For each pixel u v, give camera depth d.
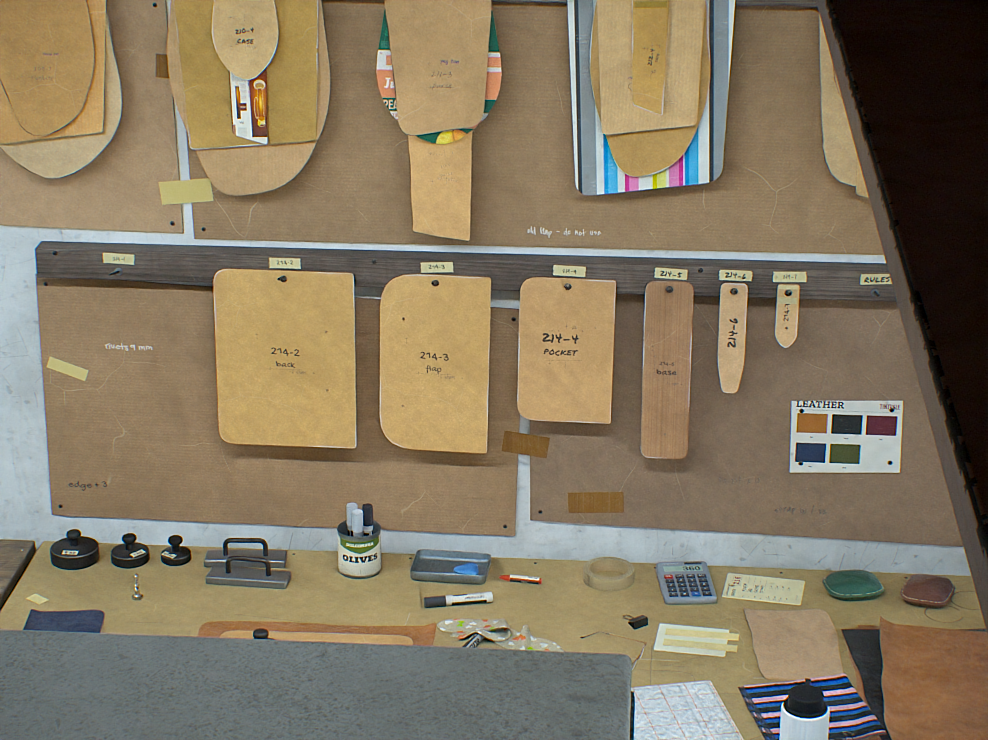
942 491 4.277
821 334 4.179
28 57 4.038
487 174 4.119
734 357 4.154
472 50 3.967
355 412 4.261
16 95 4.064
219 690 1.305
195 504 4.422
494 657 1.341
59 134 4.091
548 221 4.143
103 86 4.054
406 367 4.217
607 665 1.332
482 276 4.149
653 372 4.179
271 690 1.305
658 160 4.016
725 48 3.943
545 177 4.112
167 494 4.419
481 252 4.182
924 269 0.511
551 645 4.052
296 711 1.282
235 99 4.033
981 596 0.380
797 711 3.623
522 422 4.304
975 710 3.828
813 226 4.103
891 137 0.614
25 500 4.457
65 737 1.257
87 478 4.422
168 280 4.204
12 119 4.090
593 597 4.232
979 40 0.721
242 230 4.200
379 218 4.167
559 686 1.309
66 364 4.331
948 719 3.800
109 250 4.193
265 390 4.259
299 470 4.375
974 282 0.503
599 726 1.267
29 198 4.211
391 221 4.167
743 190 4.089
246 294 4.190
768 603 4.210
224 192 4.117
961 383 0.446
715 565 4.382
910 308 0.495
